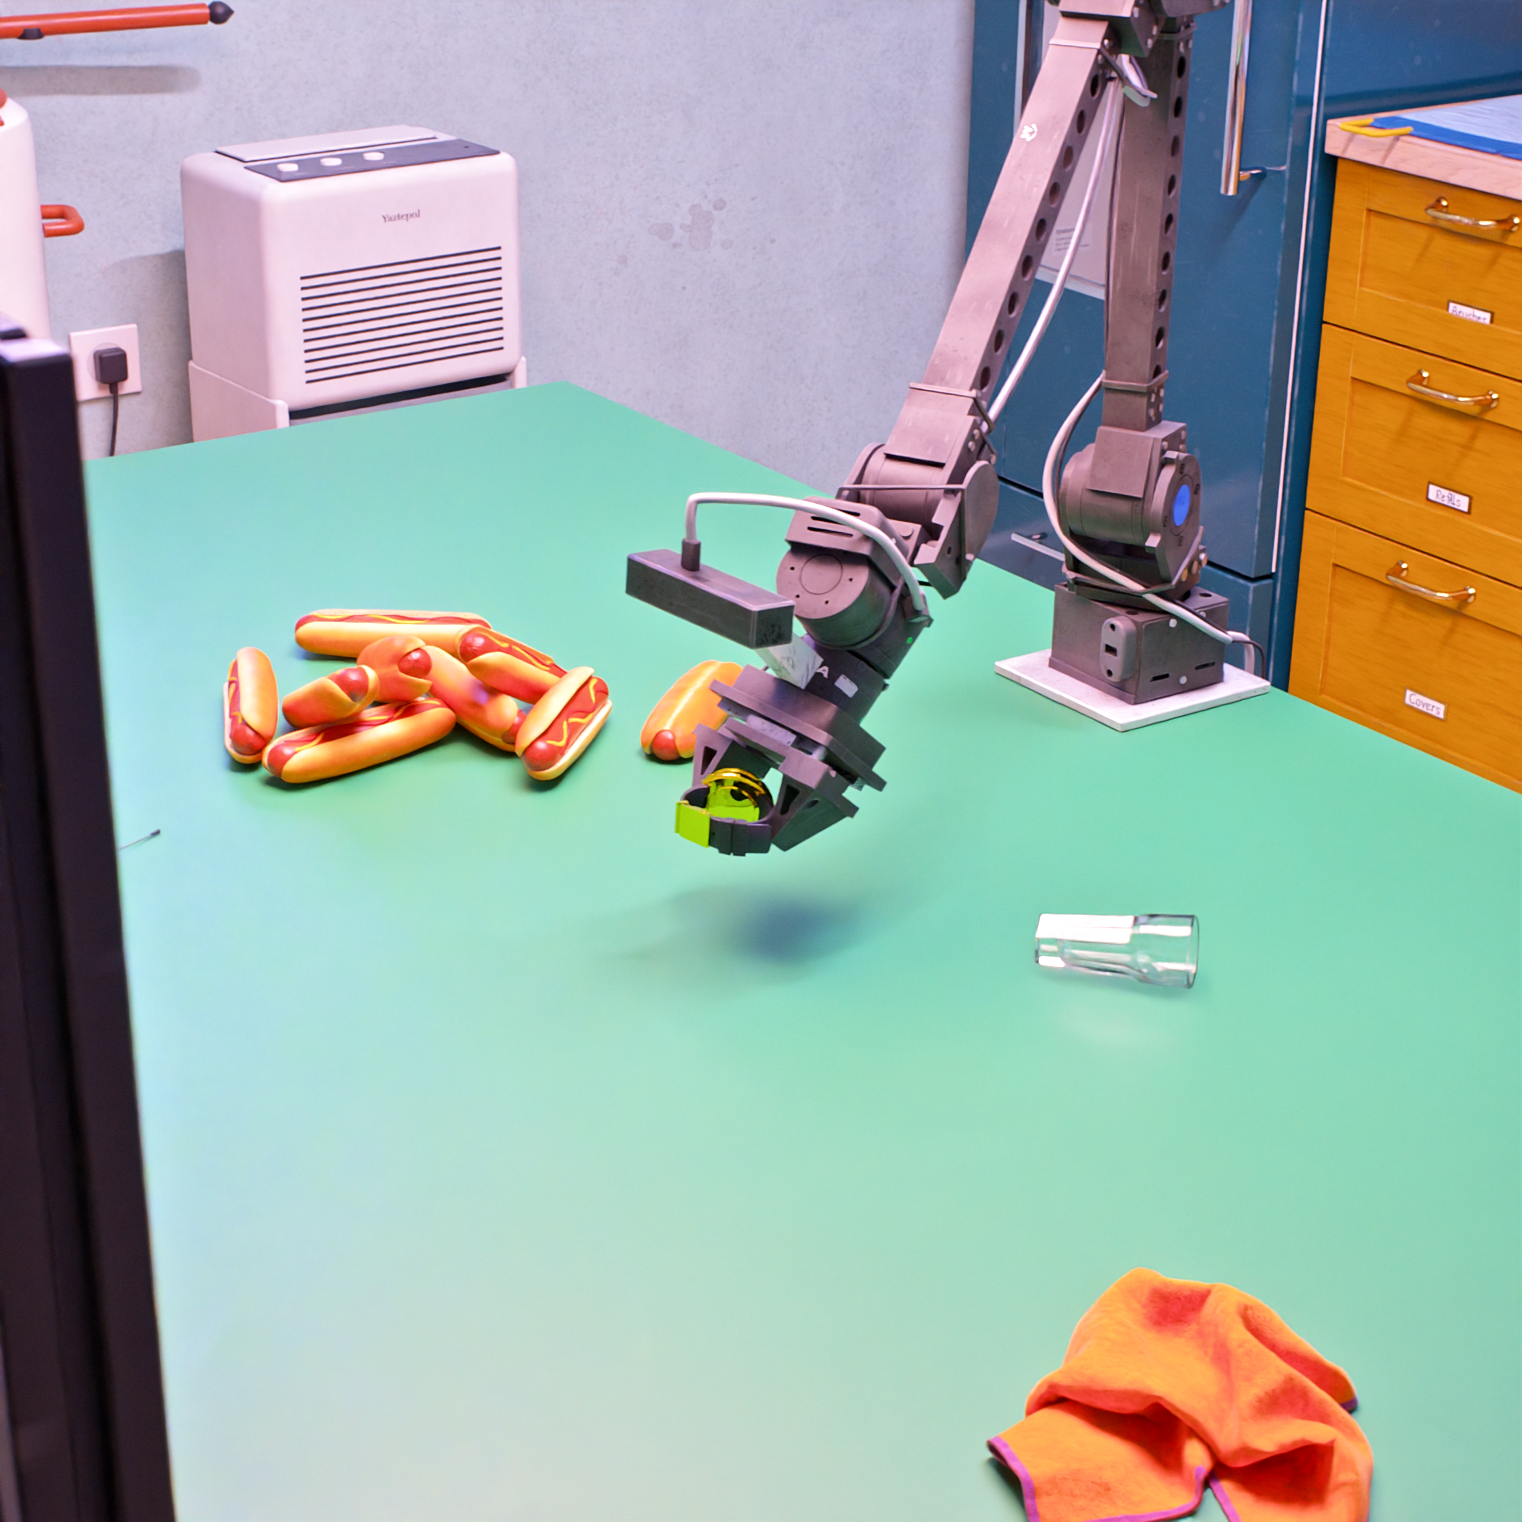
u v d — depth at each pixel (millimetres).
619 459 2718
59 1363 707
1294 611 3821
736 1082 1644
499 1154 1571
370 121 3608
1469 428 3487
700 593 1685
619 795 2009
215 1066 1657
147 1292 714
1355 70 3543
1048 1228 1507
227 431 3404
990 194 4023
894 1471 1319
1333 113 3548
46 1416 710
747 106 3901
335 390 3322
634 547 2488
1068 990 1750
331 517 2556
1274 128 3545
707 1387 1377
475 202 3347
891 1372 1390
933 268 4169
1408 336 3525
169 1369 1387
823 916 1839
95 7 3368
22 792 657
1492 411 3441
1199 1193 1540
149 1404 726
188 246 3367
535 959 1782
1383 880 1894
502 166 3355
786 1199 1531
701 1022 1709
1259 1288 1458
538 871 1896
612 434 2791
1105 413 2086
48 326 3110
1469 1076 1657
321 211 3234
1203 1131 1599
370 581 2405
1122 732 2120
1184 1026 1709
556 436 2784
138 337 3541
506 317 3425
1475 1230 1508
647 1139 1586
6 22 3234
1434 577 3579
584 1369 1390
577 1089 1636
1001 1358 1401
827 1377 1385
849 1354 1403
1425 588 3539
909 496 1778
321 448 2742
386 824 1962
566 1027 1702
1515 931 1827
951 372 1812
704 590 1681
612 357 3924
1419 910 1853
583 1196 1532
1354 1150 1581
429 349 3377
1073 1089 1640
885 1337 1416
